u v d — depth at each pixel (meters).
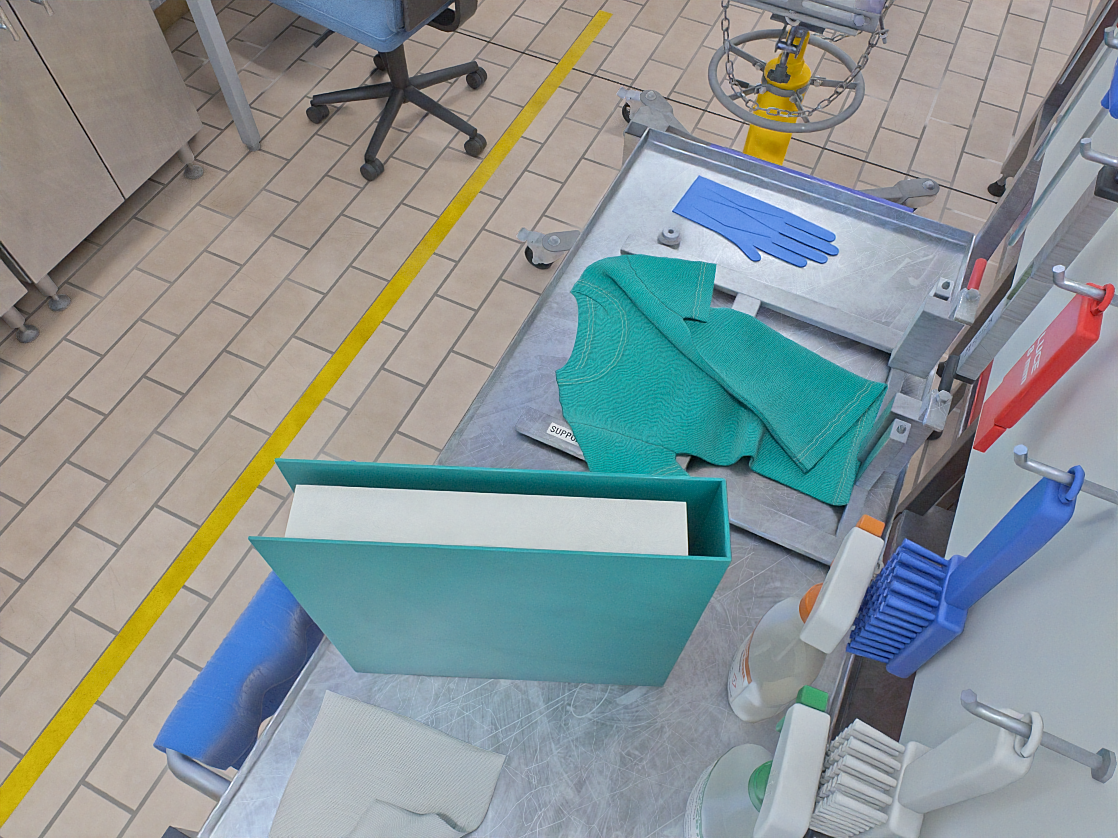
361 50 2.593
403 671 0.736
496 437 0.879
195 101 2.454
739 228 1.040
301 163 2.324
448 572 0.508
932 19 2.727
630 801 0.696
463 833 0.664
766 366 0.912
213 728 0.771
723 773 0.594
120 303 2.053
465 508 0.500
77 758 1.504
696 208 1.056
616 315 0.962
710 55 2.608
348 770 0.702
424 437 1.867
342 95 2.340
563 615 0.574
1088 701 0.333
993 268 2.159
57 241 1.891
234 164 2.317
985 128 2.447
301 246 2.161
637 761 0.713
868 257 1.021
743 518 0.814
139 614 1.644
